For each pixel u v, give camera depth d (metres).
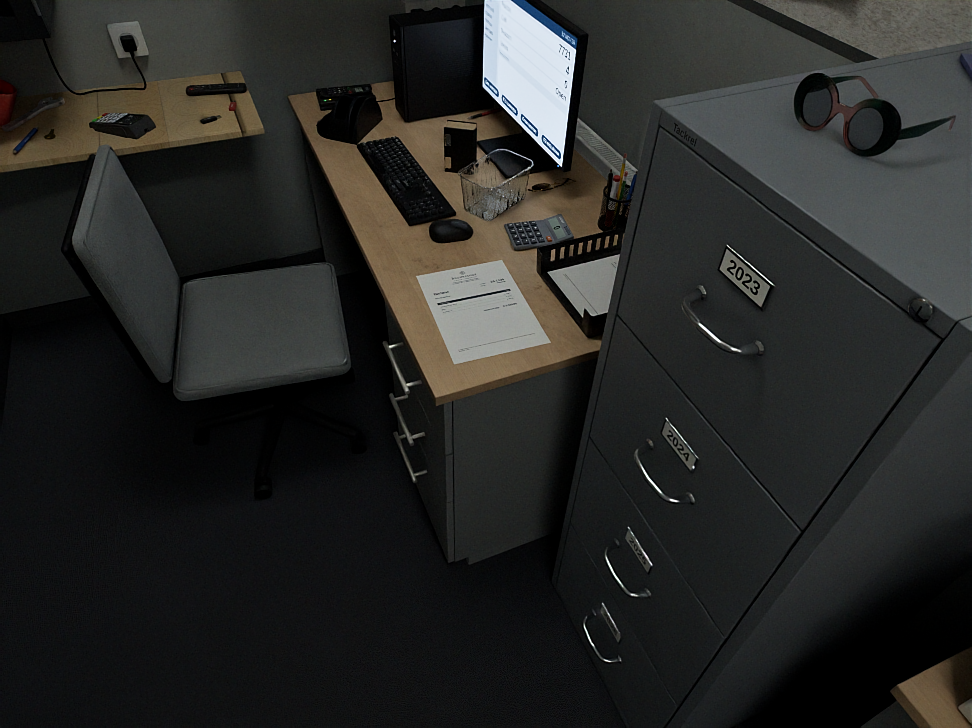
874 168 0.718
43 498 1.918
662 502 1.080
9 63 1.895
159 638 1.644
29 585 1.735
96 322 2.449
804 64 1.342
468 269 1.521
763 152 0.740
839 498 0.714
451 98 2.039
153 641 1.638
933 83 0.879
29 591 1.724
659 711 1.320
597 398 1.208
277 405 2.025
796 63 1.359
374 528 1.868
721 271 0.790
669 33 1.687
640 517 1.169
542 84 1.646
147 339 1.517
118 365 2.297
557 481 1.671
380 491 1.955
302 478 1.982
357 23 2.178
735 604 0.959
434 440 1.466
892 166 0.722
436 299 1.443
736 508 0.893
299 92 2.252
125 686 1.565
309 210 2.562
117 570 1.767
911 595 1.254
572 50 1.476
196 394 1.627
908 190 0.687
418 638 1.654
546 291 1.472
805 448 0.742
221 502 1.919
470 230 1.603
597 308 1.427
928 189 0.689
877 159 0.732
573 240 1.506
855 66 0.917
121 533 1.844
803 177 0.702
